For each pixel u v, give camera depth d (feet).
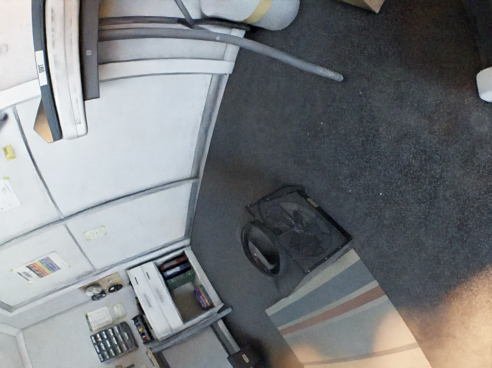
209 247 6.310
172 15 1.778
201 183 5.300
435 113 1.251
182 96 3.199
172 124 3.595
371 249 2.293
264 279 4.447
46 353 4.996
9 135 1.694
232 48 2.626
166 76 2.709
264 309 4.911
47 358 4.922
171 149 4.100
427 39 0.967
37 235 3.229
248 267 4.820
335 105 2.010
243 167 3.725
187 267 7.445
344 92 1.860
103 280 6.148
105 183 3.714
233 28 2.323
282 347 4.872
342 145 2.151
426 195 1.595
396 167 1.756
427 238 1.699
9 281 3.341
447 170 1.353
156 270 6.940
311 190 2.740
